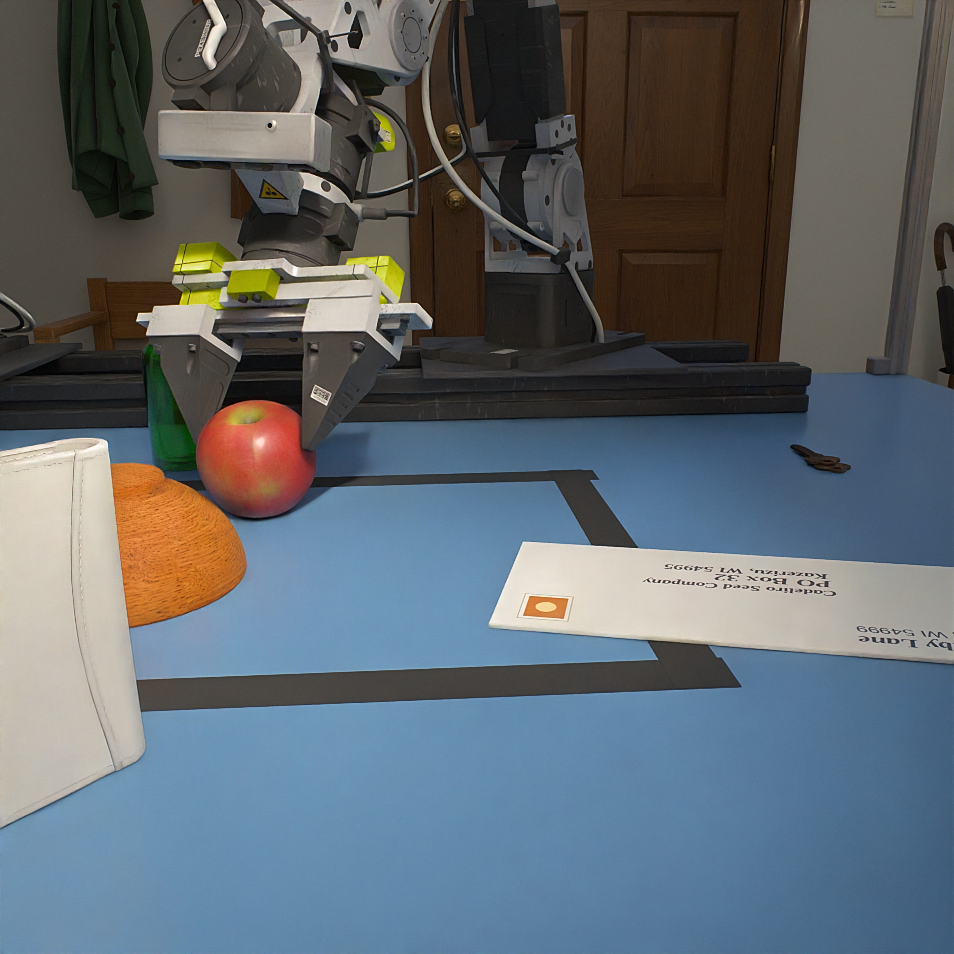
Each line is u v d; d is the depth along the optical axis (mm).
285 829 267
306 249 534
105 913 236
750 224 2485
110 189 2314
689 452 685
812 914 234
